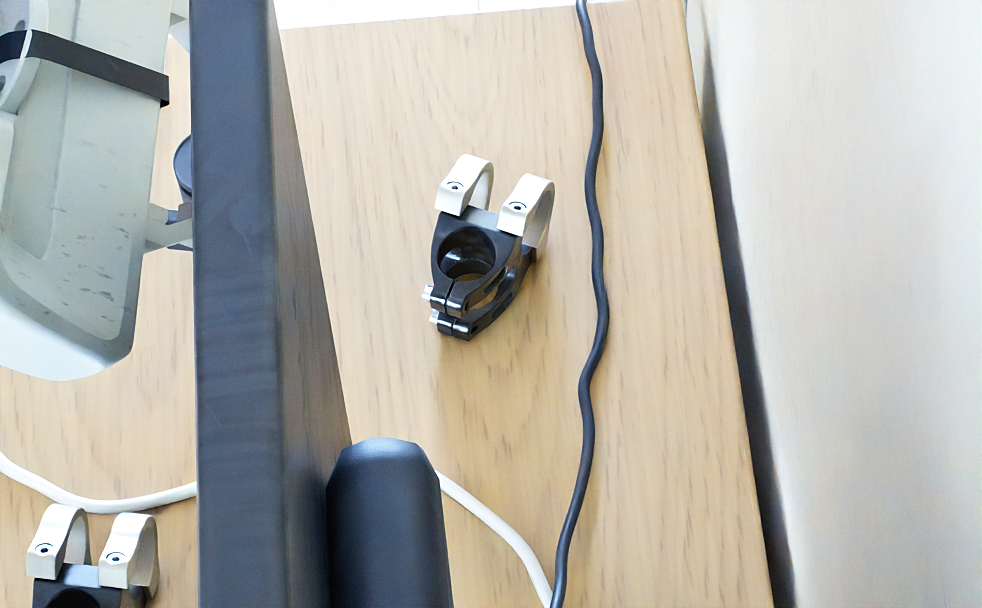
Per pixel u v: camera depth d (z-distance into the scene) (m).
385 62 1.304
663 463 1.171
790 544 1.148
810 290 1.013
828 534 1.020
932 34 0.719
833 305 0.953
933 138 0.730
